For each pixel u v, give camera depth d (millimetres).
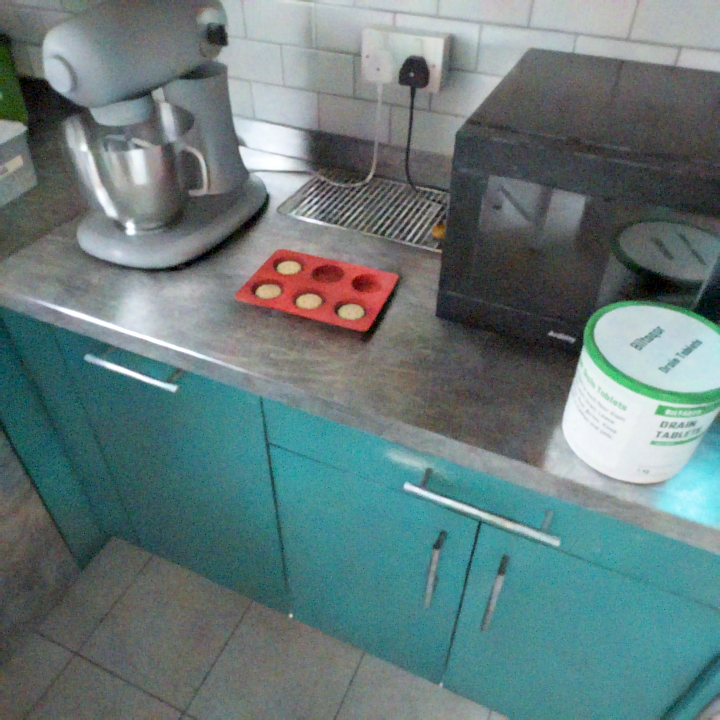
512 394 779
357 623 1216
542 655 1002
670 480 681
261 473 1021
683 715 905
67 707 1339
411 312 904
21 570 1266
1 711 1332
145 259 954
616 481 680
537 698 1097
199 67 1026
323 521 1032
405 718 1330
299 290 914
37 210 1118
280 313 899
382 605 1127
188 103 1013
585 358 654
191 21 911
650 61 942
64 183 1199
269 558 1203
